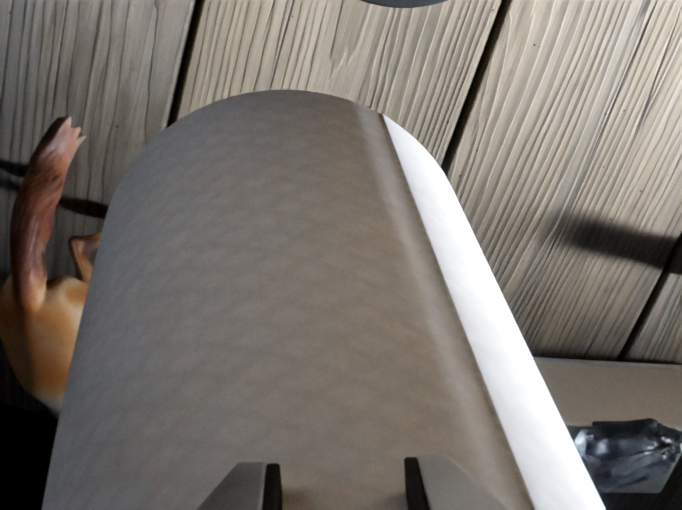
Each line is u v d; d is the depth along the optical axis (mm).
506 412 198
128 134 553
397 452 169
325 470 162
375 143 315
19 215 469
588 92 567
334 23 536
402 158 316
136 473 169
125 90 541
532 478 179
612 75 564
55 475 196
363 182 280
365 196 271
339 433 171
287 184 269
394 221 263
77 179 563
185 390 187
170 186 285
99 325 238
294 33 536
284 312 208
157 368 199
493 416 193
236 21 530
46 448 1759
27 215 469
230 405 180
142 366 202
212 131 312
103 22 523
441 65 552
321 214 254
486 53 555
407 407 183
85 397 210
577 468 204
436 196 307
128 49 531
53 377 466
